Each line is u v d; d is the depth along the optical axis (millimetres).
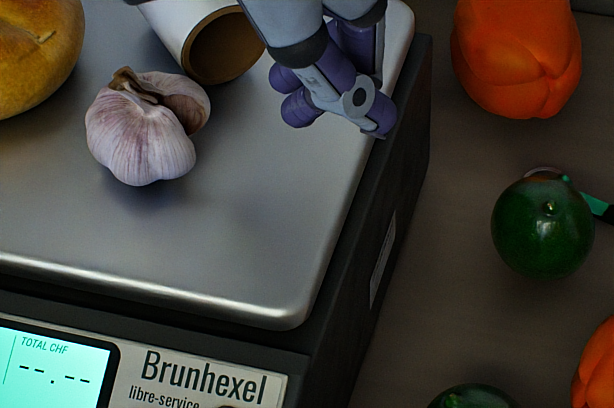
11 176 771
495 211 865
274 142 780
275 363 707
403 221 879
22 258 738
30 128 792
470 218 919
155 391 709
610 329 781
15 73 771
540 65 917
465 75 950
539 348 857
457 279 889
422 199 929
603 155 947
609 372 764
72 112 798
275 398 699
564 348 856
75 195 761
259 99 799
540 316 871
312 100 678
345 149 775
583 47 1009
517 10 923
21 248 741
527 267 858
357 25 656
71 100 804
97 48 828
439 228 914
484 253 901
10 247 741
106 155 745
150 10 801
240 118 791
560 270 857
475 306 877
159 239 741
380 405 836
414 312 875
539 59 915
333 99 664
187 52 781
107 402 712
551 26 919
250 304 715
